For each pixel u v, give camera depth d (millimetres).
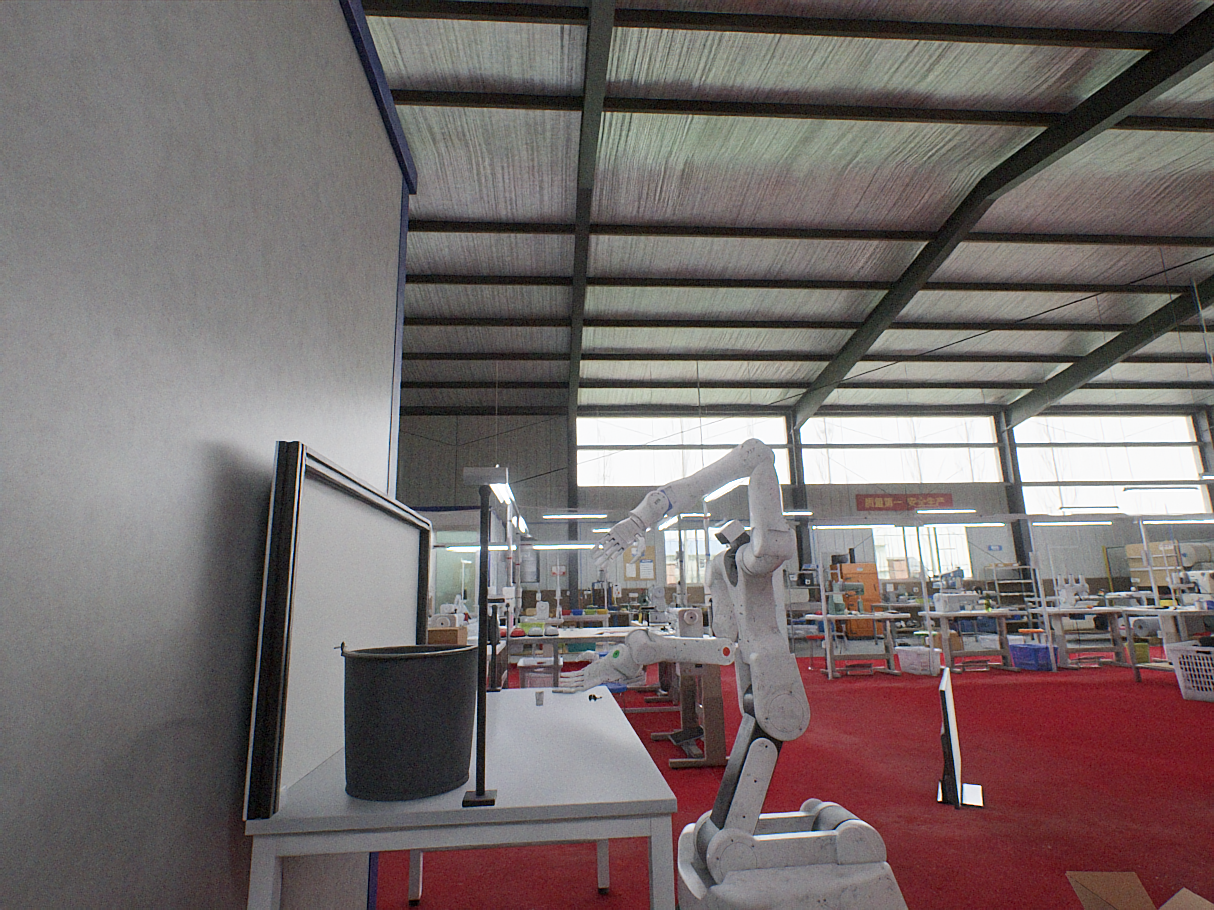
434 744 1243
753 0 5475
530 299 10780
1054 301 11337
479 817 1153
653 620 6881
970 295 11096
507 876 2589
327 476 1437
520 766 1431
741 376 13688
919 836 2904
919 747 4493
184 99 1050
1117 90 6427
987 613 8269
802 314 11476
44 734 754
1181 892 1890
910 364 13441
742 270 10198
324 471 1410
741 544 1979
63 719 783
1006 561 15067
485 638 1250
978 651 8318
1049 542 15243
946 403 15386
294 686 1338
